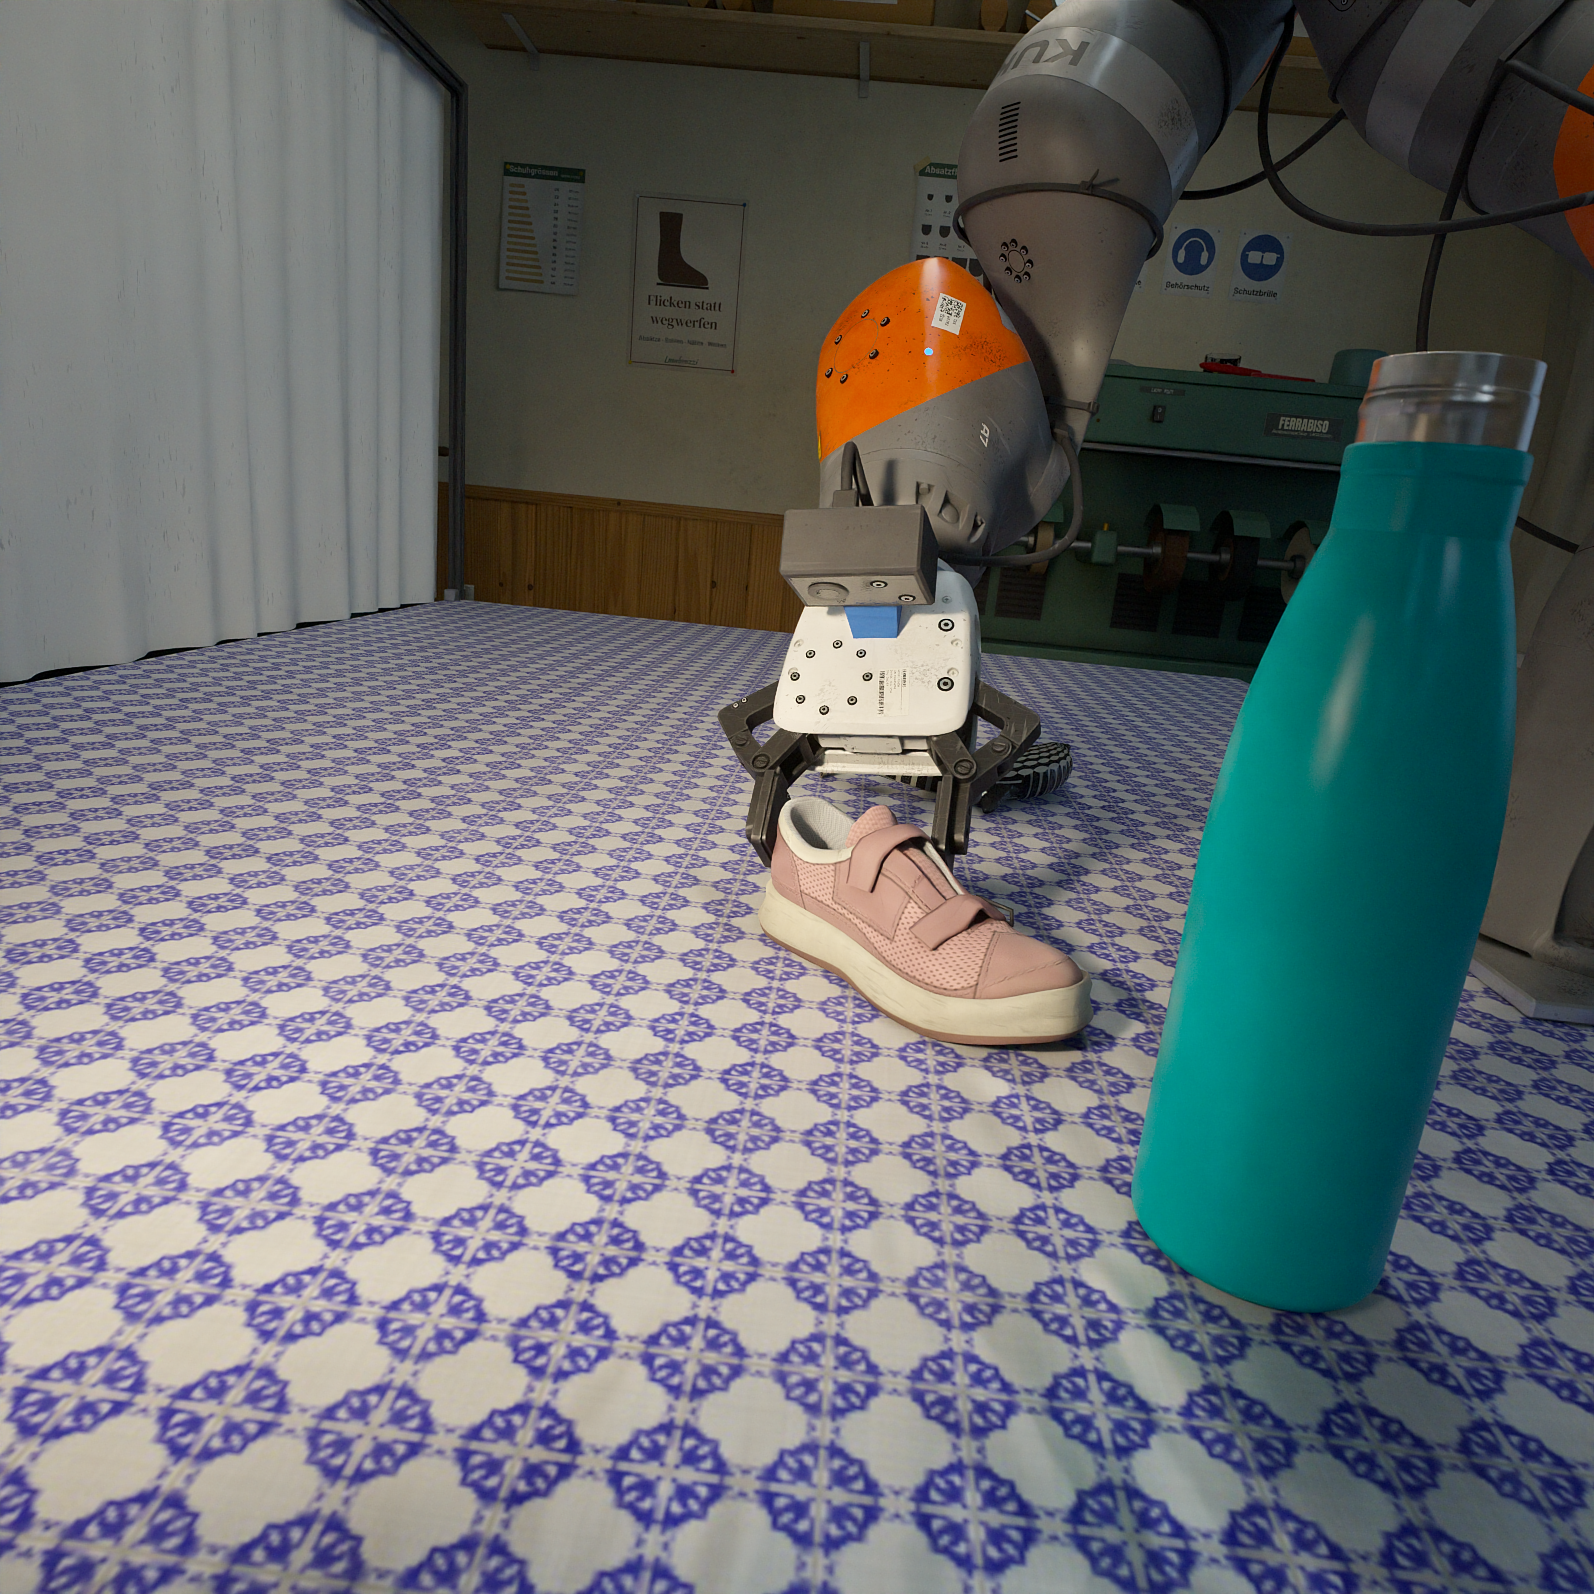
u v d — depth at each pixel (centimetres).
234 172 110.2
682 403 282.7
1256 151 259.4
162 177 100.4
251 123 113.2
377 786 69.7
